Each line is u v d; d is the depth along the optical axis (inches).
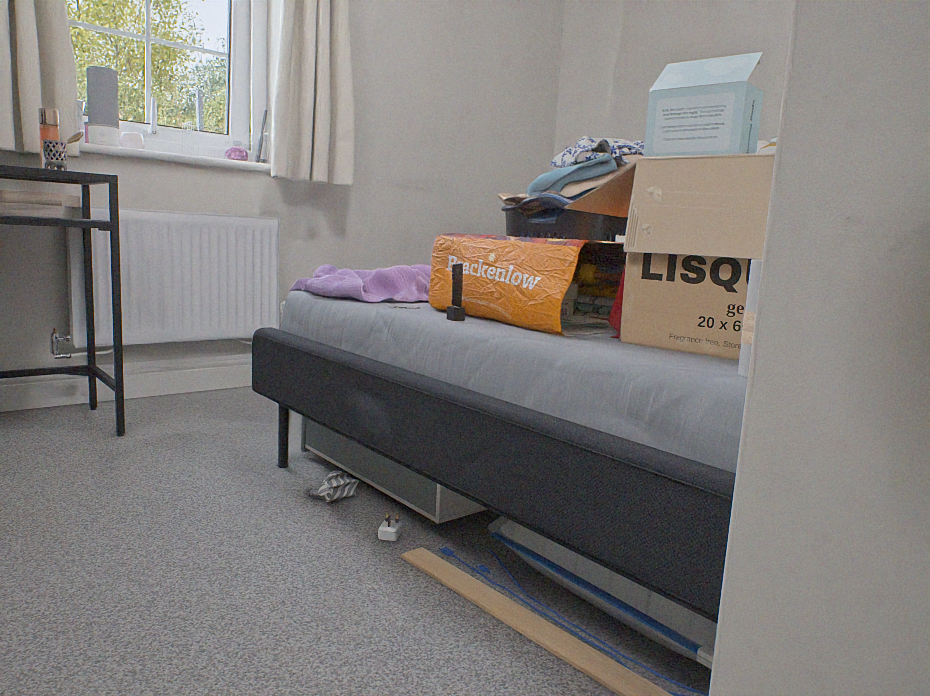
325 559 51.91
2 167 67.20
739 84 38.60
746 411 20.43
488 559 53.30
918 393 17.00
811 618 19.38
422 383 47.32
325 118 100.11
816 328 18.77
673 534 32.31
